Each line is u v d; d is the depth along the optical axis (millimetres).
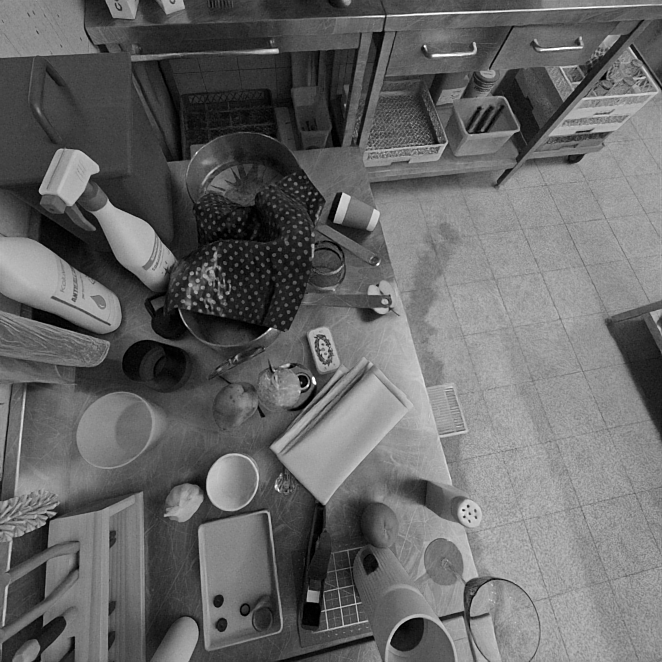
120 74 456
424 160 1576
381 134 1625
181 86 1538
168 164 671
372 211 605
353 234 647
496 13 912
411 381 561
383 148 1577
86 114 430
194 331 503
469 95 1683
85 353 438
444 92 1610
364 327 587
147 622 435
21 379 384
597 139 1702
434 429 539
